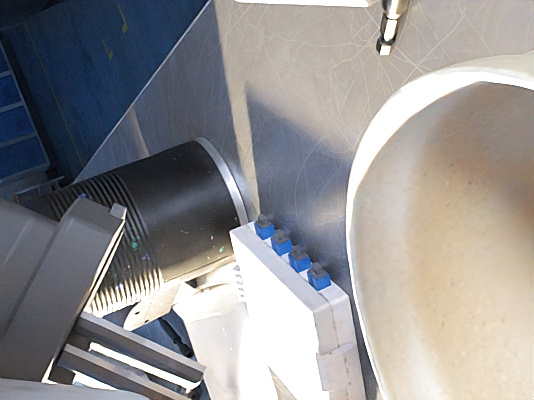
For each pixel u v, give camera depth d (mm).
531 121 214
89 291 411
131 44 4349
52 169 8710
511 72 140
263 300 621
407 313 239
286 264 585
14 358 380
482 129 210
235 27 552
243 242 617
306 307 543
